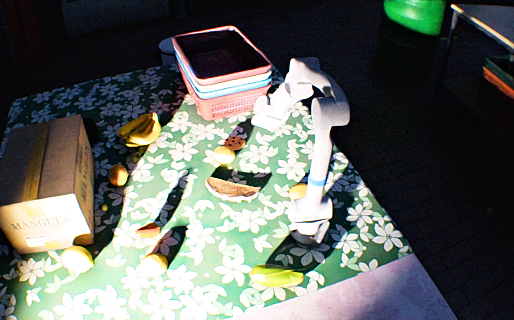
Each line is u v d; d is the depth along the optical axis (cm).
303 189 128.3
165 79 186.2
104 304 100.5
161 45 296.0
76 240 113.1
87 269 106.5
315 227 114.4
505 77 244.2
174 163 142.9
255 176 138.0
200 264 111.5
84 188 115.0
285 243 117.0
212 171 139.9
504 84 245.8
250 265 111.3
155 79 186.5
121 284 105.7
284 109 120.4
